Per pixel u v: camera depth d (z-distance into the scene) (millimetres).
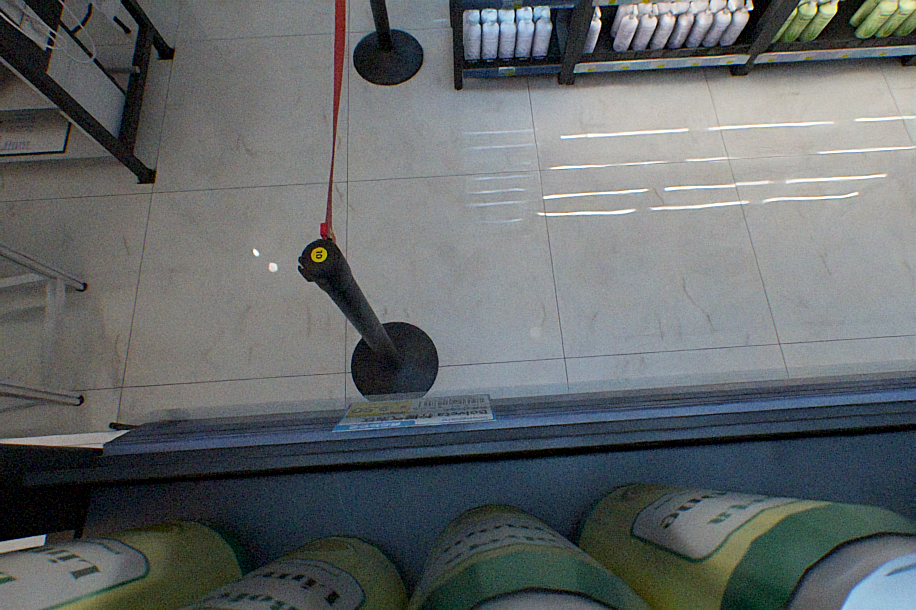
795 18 1929
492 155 1994
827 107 2069
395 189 1945
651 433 167
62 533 202
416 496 193
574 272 1833
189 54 2159
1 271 1834
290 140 2017
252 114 2058
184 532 157
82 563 113
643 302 1795
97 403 1680
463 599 73
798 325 1767
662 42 1969
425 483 195
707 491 124
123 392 1692
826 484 194
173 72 2128
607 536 144
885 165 1979
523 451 165
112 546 127
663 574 101
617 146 2008
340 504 192
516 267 1839
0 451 160
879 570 65
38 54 1449
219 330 1762
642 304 1793
